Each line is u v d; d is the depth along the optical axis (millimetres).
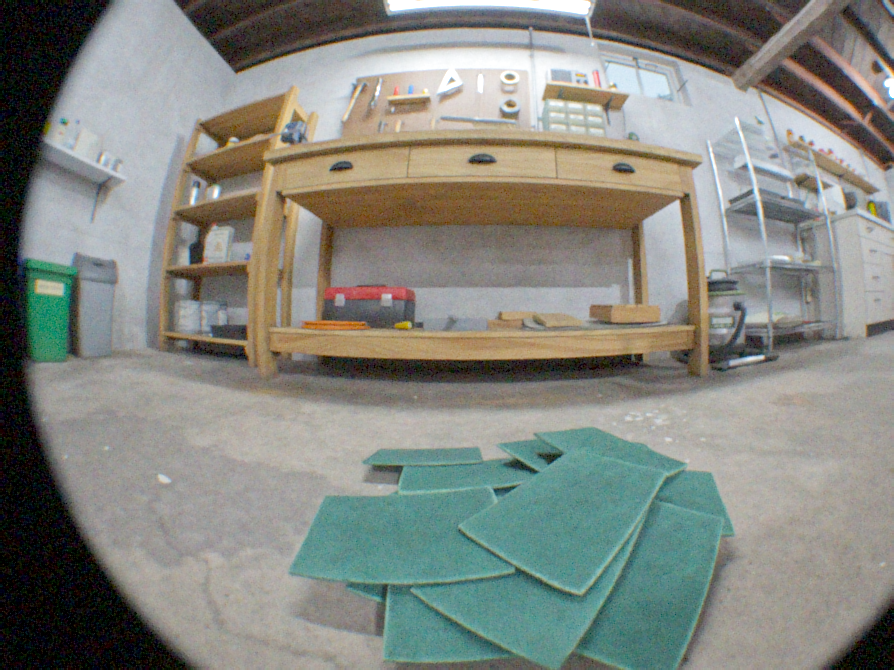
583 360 1610
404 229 1592
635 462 337
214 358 1191
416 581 163
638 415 712
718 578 166
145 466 203
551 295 1626
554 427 674
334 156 1011
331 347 1000
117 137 627
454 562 186
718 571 176
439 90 1608
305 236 1542
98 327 577
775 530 198
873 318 1202
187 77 1052
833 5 628
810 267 1492
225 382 800
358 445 525
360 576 158
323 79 1623
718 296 1322
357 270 1555
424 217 1425
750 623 97
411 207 1279
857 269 1281
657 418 672
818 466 279
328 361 1479
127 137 711
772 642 66
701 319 1076
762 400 659
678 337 1104
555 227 1657
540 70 1738
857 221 1245
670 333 1102
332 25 1588
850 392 507
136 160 844
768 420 518
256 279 1185
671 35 1807
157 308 1178
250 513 237
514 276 1619
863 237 1252
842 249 1412
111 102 475
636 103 1778
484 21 1698
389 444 549
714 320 1330
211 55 1194
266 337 959
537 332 1057
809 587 97
